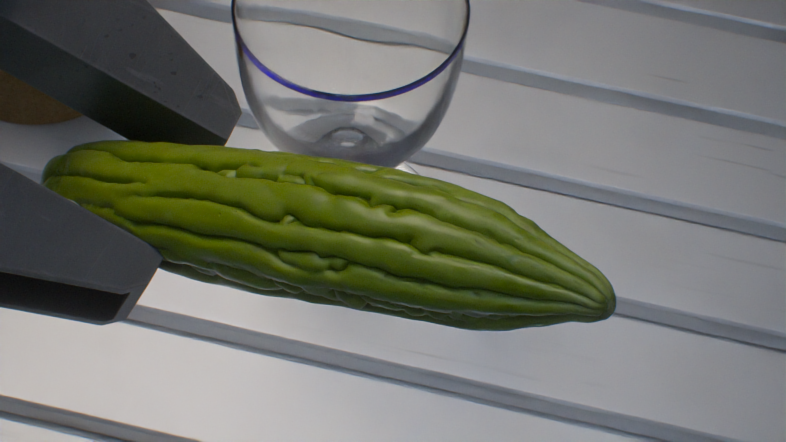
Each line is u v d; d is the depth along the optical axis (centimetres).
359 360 98.3
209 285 100.1
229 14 110.1
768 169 105.0
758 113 106.9
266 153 58.7
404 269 54.6
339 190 56.3
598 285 53.4
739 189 104.2
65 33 61.9
